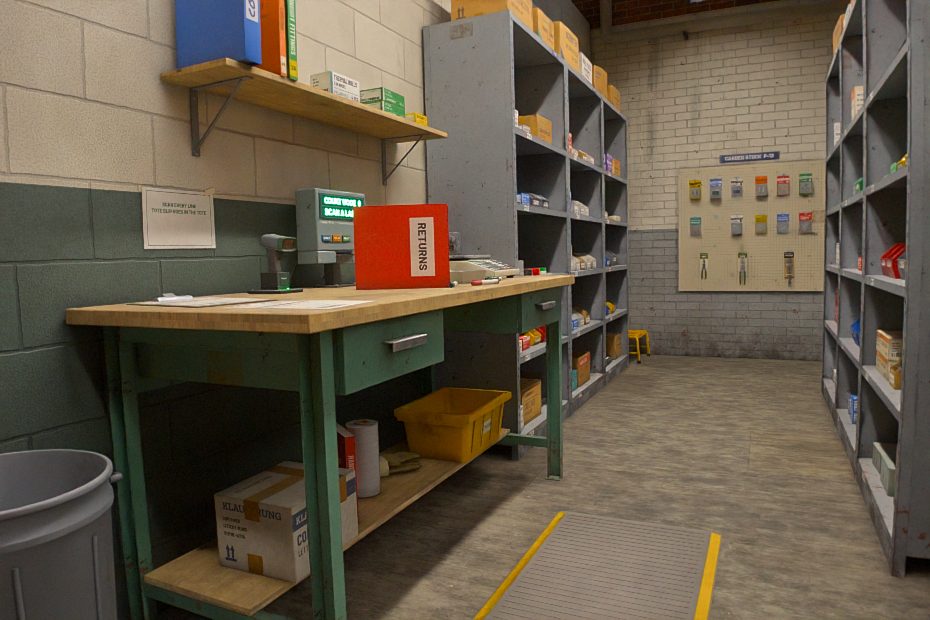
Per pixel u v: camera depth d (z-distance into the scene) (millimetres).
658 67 5855
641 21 5879
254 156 2115
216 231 1974
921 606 1682
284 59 1844
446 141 3109
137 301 1722
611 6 5984
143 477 1628
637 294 6139
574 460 3076
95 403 1611
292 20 1870
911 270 1769
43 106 1471
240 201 2063
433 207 1988
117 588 1666
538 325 2479
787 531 2205
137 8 1692
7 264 1407
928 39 1696
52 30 1481
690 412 3908
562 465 2845
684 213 5853
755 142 5558
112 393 1607
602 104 4564
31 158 1450
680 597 1788
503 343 3077
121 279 1676
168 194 1803
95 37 1585
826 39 5231
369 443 2119
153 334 1505
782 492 2566
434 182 3158
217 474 1989
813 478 2705
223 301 1563
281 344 1331
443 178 3135
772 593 1805
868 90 2518
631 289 6159
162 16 1767
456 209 3120
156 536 1781
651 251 6044
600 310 4693
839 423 3302
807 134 5370
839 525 2229
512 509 2504
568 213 3802
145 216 1736
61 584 1045
